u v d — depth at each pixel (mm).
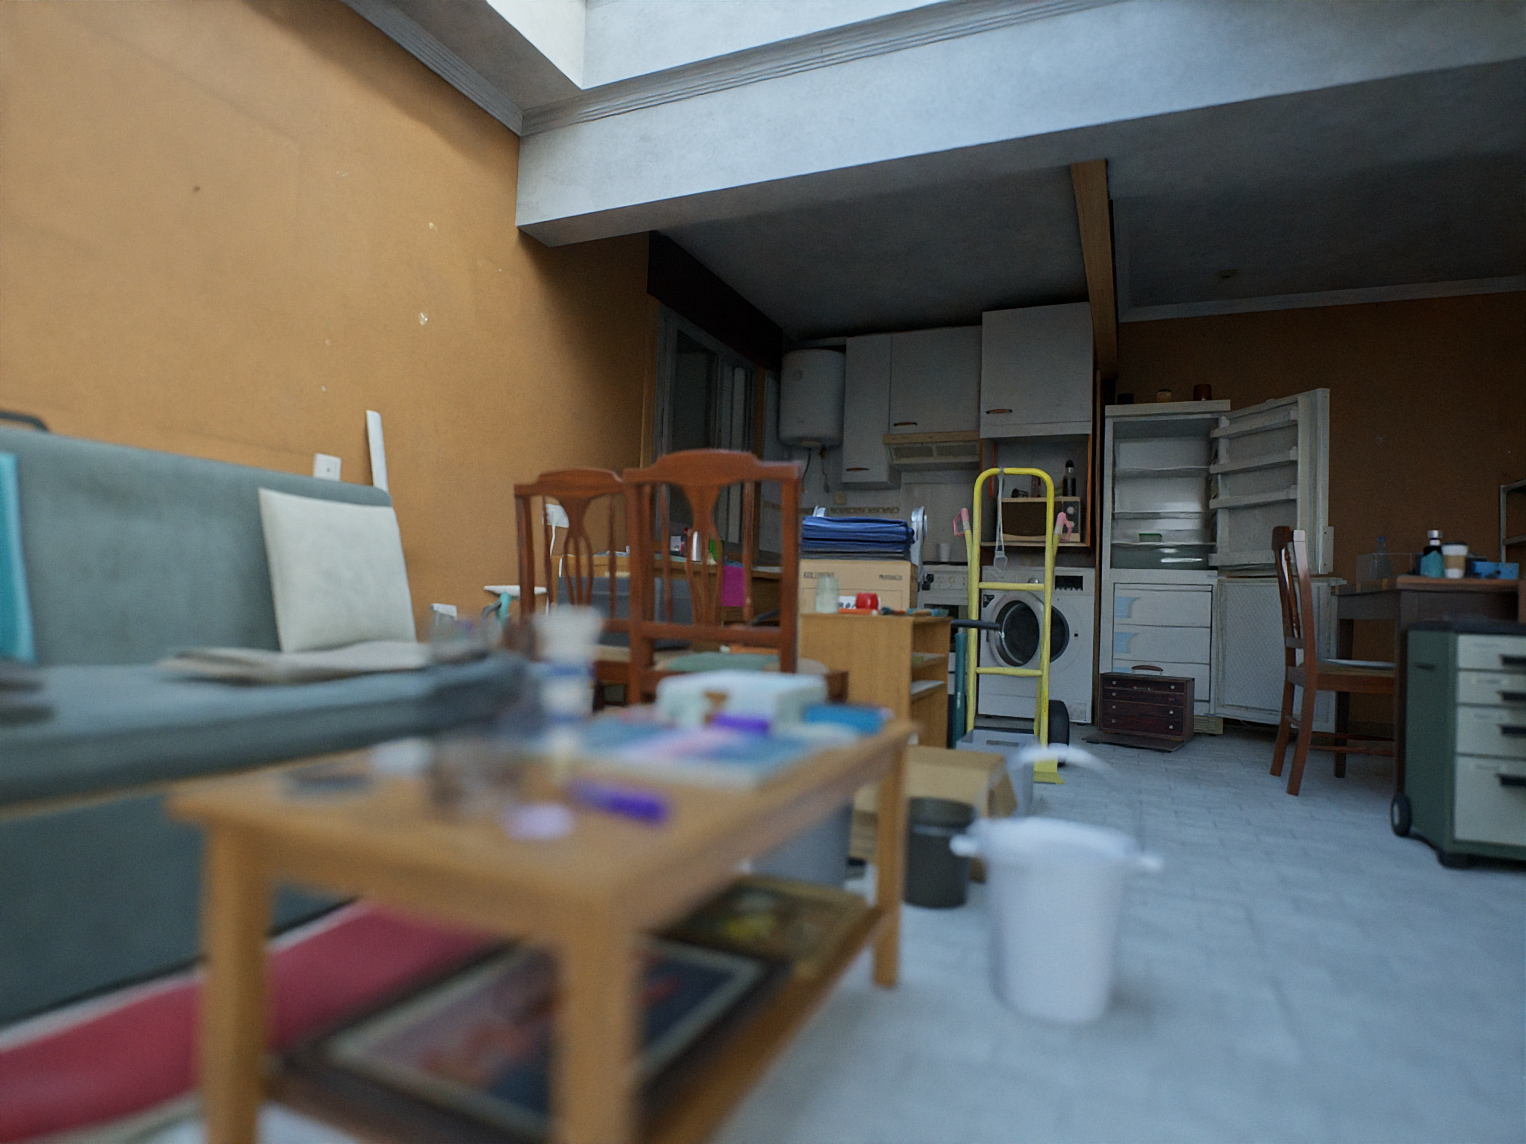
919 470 5506
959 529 5386
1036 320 4711
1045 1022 1246
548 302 3440
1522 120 2421
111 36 1931
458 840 642
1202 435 4776
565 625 814
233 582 2020
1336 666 2894
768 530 5563
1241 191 3570
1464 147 2581
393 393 2730
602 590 2484
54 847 1089
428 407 2868
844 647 2367
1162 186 2930
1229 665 4154
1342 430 4611
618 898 571
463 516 3031
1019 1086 1074
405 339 2769
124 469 1812
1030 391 4709
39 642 1641
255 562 2076
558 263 3493
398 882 685
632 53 2952
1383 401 4538
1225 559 4072
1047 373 4676
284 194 2355
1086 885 1233
